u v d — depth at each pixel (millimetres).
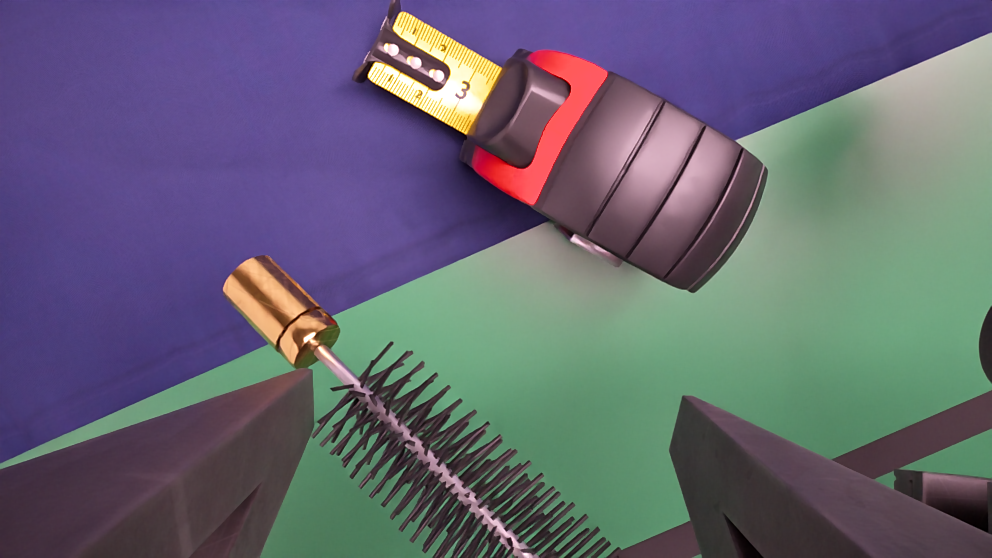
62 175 239
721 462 88
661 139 169
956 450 258
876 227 247
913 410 256
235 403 83
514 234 244
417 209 242
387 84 223
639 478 257
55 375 247
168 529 63
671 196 170
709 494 91
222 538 79
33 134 237
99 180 239
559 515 93
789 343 252
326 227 243
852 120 243
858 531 63
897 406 256
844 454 257
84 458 65
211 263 243
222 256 243
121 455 66
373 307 247
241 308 104
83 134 237
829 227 247
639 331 250
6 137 237
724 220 175
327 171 240
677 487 258
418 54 224
